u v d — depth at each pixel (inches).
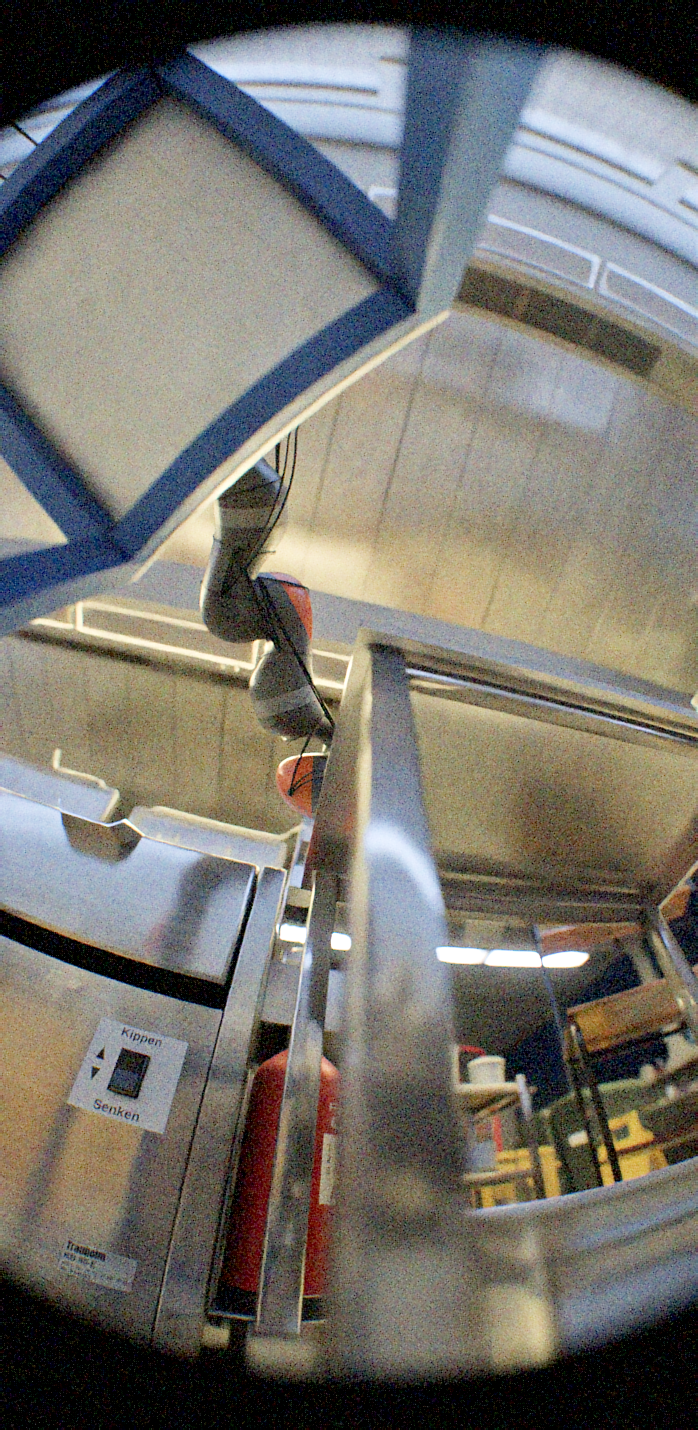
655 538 104.26
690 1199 3.86
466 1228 2.67
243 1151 15.32
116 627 107.59
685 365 74.98
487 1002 202.56
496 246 63.88
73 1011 16.70
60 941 20.86
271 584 30.81
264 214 8.31
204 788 146.30
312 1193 13.20
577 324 75.46
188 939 23.27
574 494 100.43
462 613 116.65
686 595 110.93
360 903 6.98
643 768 24.34
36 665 124.40
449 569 111.12
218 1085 16.06
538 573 110.82
